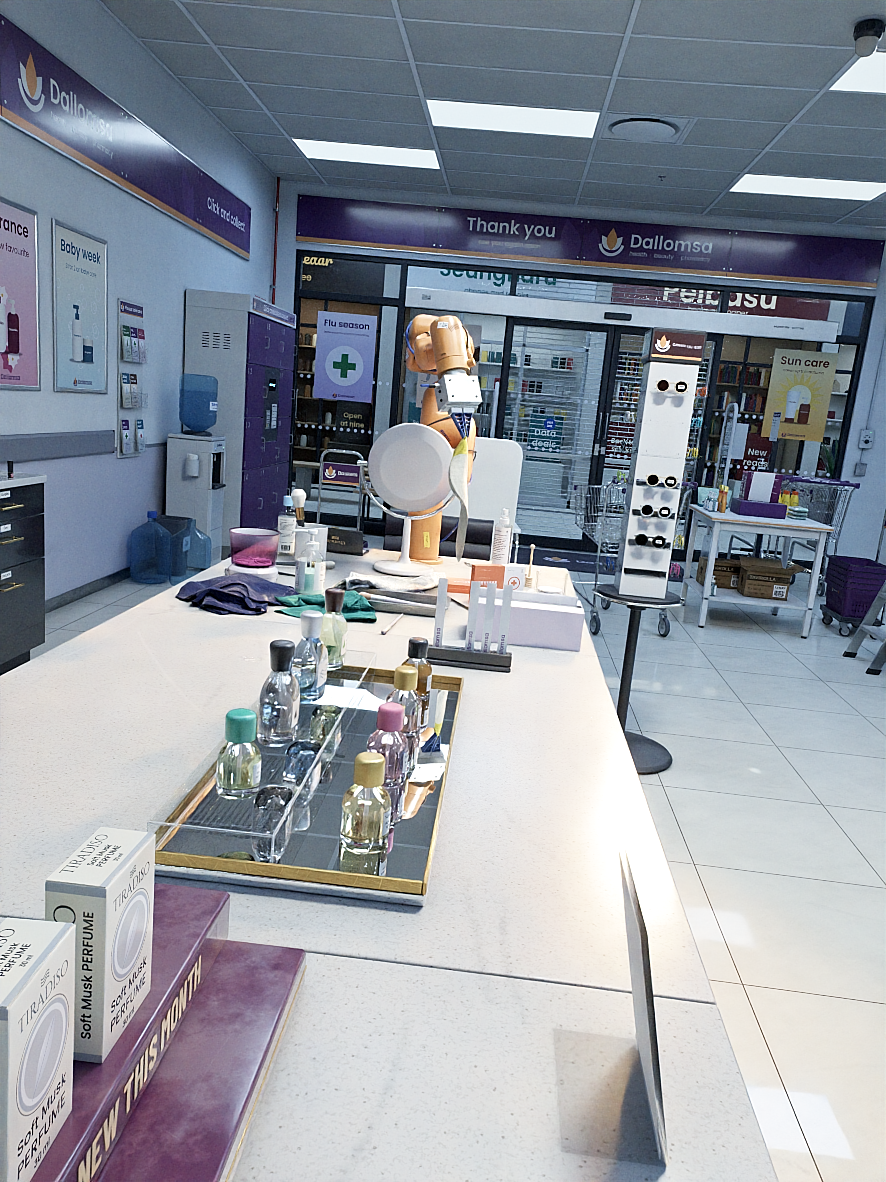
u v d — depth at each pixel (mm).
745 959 2364
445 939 751
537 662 1602
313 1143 539
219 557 6739
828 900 2706
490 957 732
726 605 7056
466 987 692
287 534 2379
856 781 3666
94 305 5225
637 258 8586
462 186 8239
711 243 8515
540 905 816
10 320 4396
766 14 4369
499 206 8596
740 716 4351
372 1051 617
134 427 5916
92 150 5010
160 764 1037
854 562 6612
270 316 7102
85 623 4898
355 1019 646
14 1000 384
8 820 882
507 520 2221
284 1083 582
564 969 726
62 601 5191
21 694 1218
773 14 4364
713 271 8564
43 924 436
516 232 8614
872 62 4803
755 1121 590
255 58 5563
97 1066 491
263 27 5077
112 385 5566
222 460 6631
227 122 6965
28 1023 399
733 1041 2048
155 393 6236
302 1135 544
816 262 8488
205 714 1205
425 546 2458
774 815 3264
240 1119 516
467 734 1220
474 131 6578
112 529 5769
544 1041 642
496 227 8618
